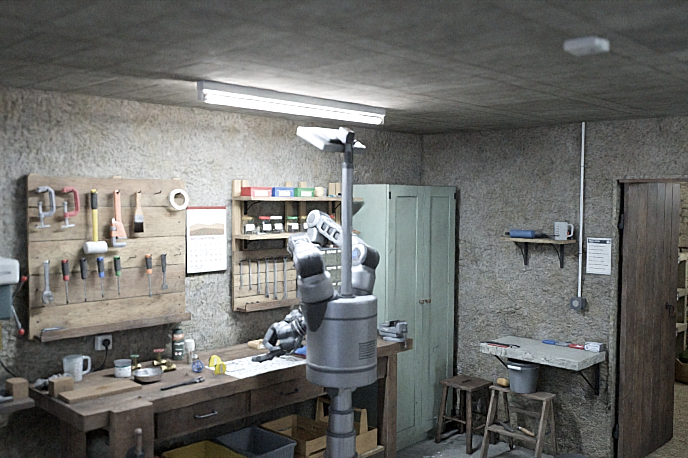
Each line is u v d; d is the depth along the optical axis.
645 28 2.004
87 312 3.393
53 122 3.292
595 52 2.191
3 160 3.127
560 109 3.814
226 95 3.385
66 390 3.051
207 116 3.930
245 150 4.133
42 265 3.224
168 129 3.751
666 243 4.784
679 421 5.429
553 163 4.620
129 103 3.579
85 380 3.297
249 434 3.962
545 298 4.686
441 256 4.980
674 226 4.884
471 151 5.071
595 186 4.410
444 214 4.988
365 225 4.659
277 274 4.288
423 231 4.799
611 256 4.341
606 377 4.394
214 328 4.019
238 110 3.965
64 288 3.305
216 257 3.984
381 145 5.052
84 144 3.402
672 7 1.784
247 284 4.118
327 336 3.156
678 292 6.852
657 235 4.658
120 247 3.448
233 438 3.874
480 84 3.004
